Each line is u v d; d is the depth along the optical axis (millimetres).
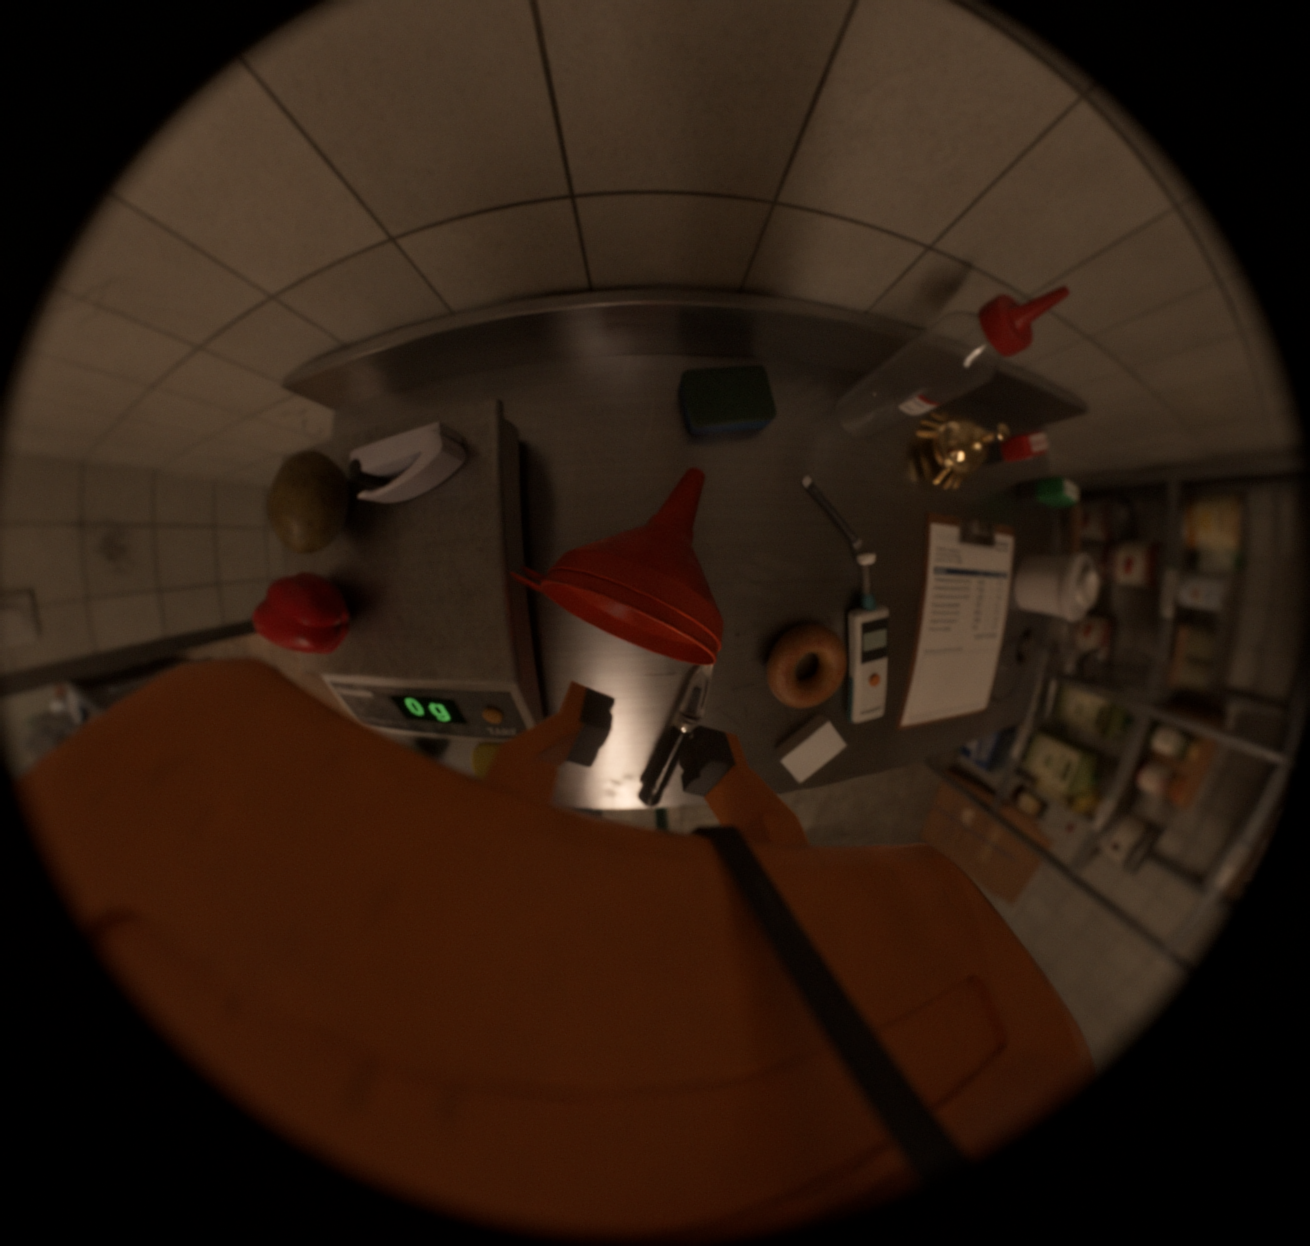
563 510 329
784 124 85
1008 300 113
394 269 165
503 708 292
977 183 79
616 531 333
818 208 140
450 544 244
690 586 207
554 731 69
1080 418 304
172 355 116
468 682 257
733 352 306
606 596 187
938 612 349
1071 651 802
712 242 186
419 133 72
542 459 323
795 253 188
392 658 253
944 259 151
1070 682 617
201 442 274
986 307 124
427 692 281
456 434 225
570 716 77
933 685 360
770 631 348
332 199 87
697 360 315
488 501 241
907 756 376
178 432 221
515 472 298
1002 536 341
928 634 352
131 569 237
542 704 351
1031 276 126
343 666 252
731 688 354
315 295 156
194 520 377
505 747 58
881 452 330
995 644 359
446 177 105
